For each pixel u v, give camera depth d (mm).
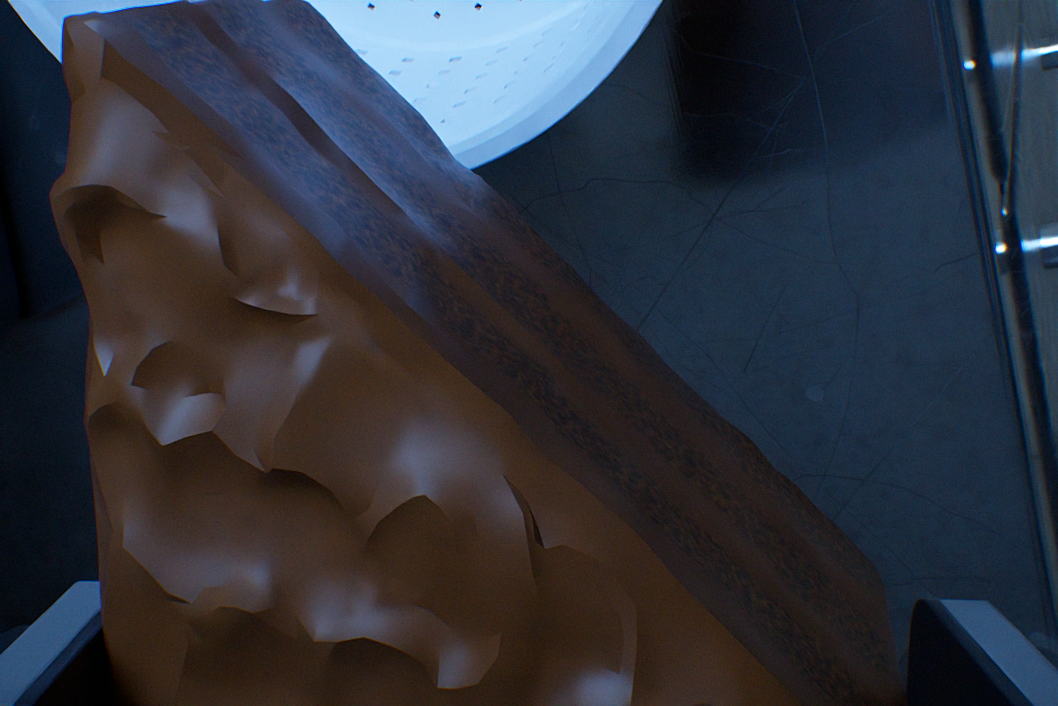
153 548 130
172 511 129
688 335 300
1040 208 409
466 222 162
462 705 128
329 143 145
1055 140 589
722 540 147
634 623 126
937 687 145
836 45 266
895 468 298
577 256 300
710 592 133
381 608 128
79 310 344
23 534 381
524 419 129
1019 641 138
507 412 126
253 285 122
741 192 284
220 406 125
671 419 166
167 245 121
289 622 129
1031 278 331
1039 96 500
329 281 122
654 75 279
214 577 130
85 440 361
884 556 308
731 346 298
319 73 160
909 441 295
